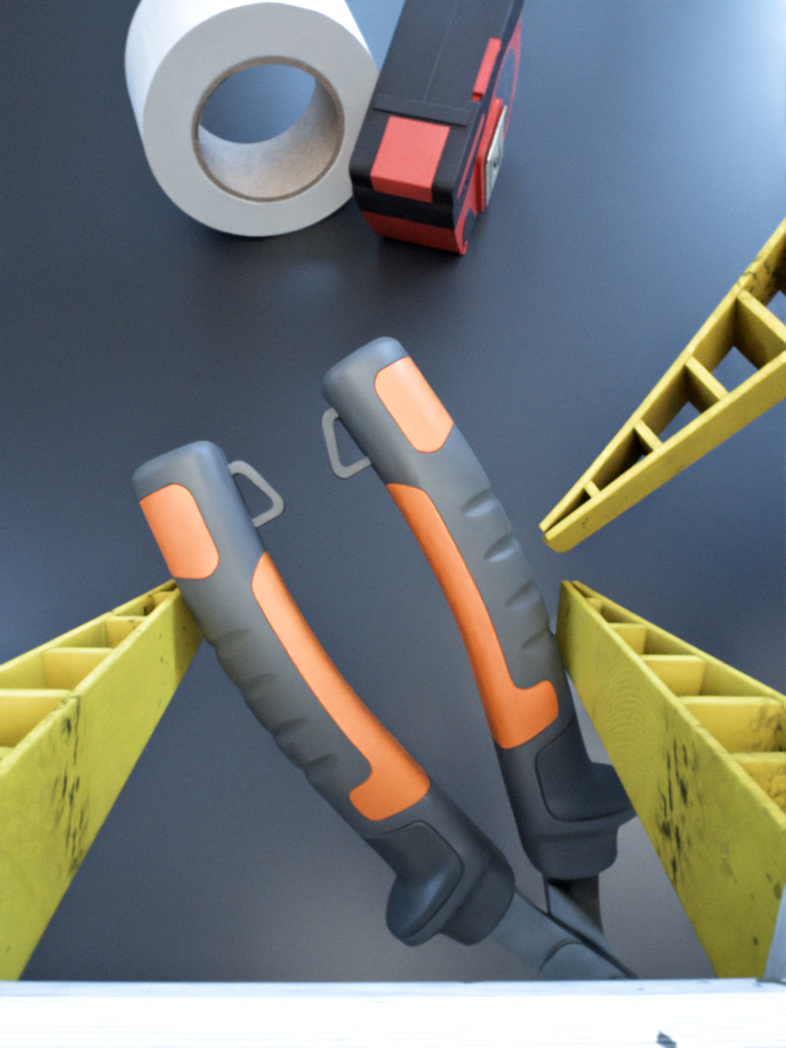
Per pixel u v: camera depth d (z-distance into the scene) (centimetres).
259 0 24.9
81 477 30.9
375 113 28.2
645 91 37.2
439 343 32.2
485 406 30.9
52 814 8.3
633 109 36.8
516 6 29.0
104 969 24.0
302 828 25.2
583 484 13.6
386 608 27.9
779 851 6.7
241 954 23.9
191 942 24.1
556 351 31.7
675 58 38.0
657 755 9.7
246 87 39.1
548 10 39.9
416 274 33.7
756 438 29.6
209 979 23.7
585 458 29.7
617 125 36.4
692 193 34.5
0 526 30.3
